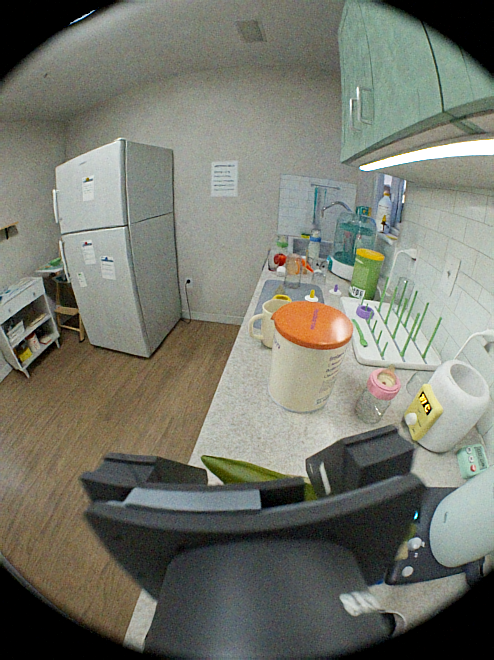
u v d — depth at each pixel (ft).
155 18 1.091
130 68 2.756
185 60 2.994
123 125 4.728
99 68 2.223
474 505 0.371
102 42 1.272
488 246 1.059
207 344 6.753
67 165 3.430
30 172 4.113
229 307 7.444
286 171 5.086
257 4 1.022
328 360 1.106
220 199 5.757
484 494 0.358
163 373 5.646
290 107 4.106
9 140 2.596
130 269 4.654
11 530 1.229
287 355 1.165
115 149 3.238
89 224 4.174
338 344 1.057
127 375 5.466
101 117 4.521
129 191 3.976
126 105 4.326
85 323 5.788
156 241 5.502
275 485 0.190
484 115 0.216
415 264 2.343
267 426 1.240
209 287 7.205
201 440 1.143
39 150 4.028
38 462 2.860
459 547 0.296
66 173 3.540
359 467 0.209
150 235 5.175
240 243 6.322
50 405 4.196
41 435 3.429
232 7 1.108
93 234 4.291
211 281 7.087
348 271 3.132
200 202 5.877
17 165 3.450
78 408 4.333
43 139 3.936
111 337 5.817
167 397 4.998
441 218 1.702
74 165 3.433
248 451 1.101
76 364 5.576
